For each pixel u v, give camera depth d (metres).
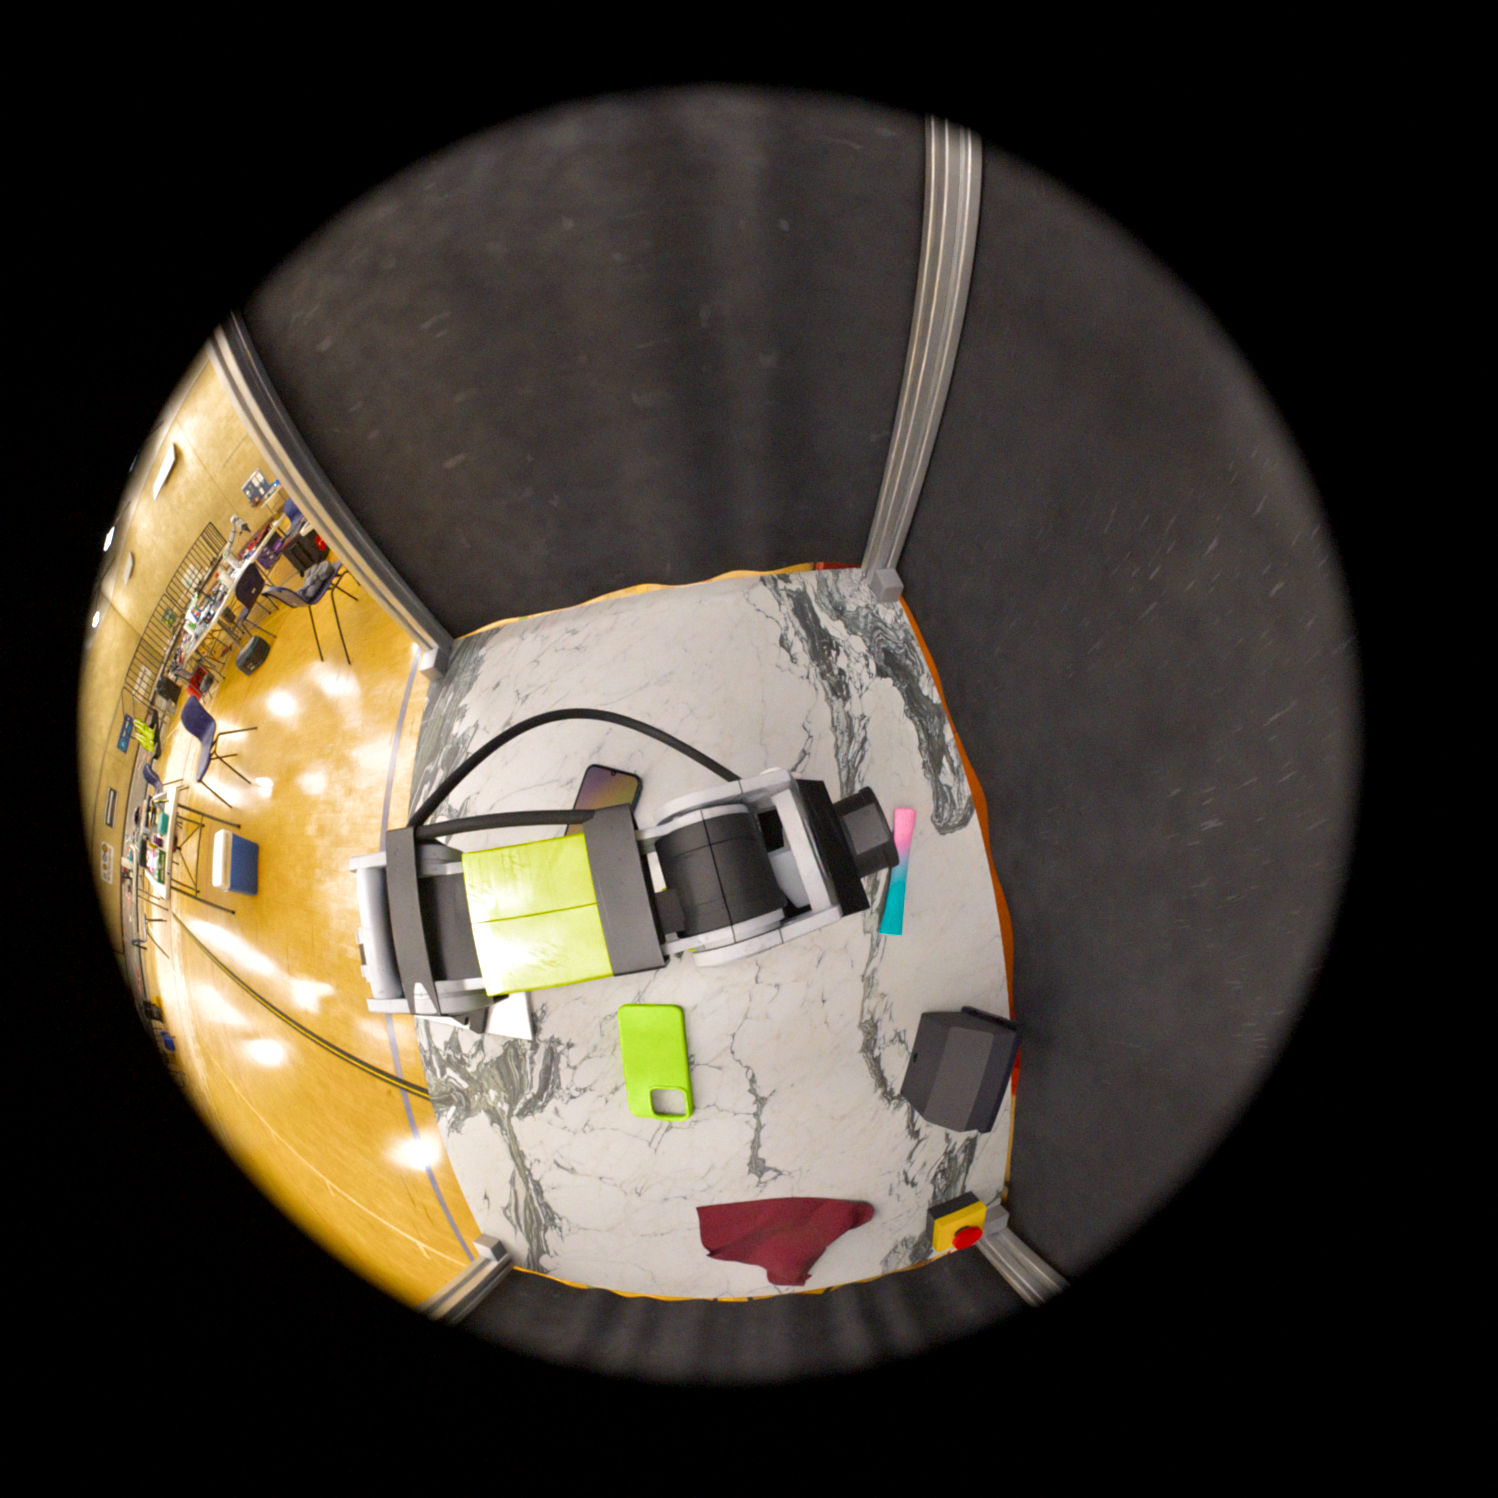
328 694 1.733
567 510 0.460
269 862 1.285
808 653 0.550
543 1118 0.313
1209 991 0.080
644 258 0.181
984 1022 0.285
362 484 0.304
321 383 0.155
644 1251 0.209
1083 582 0.226
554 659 0.575
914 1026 0.348
